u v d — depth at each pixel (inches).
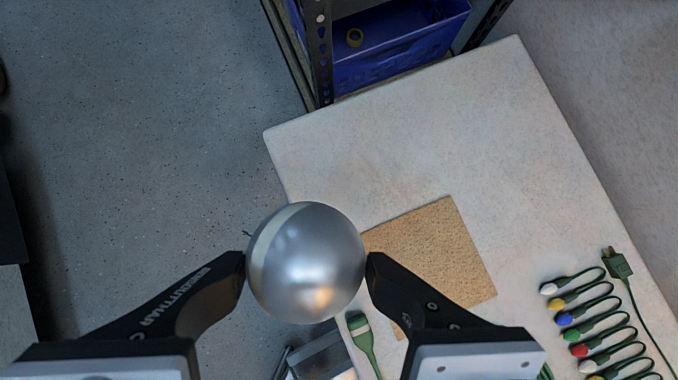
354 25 31.69
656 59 15.75
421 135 20.84
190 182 49.35
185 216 48.48
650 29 15.50
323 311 5.04
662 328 19.14
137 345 2.99
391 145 20.69
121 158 49.76
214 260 5.25
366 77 28.76
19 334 36.19
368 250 19.41
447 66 21.68
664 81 15.80
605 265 19.59
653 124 17.06
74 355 2.83
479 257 19.47
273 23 49.97
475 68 21.70
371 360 17.69
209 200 48.95
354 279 5.25
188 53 52.89
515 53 21.95
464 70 21.66
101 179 49.15
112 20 53.60
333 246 5.00
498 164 20.62
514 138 20.93
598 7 17.38
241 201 49.03
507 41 22.08
